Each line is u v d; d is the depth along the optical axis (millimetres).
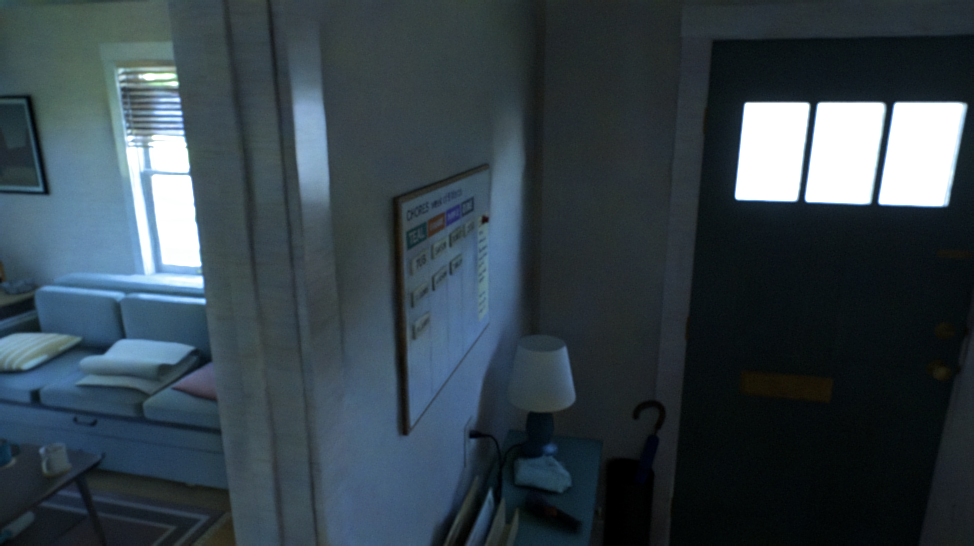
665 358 2371
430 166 1212
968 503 2262
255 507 860
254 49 687
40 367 3343
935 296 2115
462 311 1448
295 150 714
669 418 2429
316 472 825
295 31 697
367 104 925
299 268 751
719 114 2130
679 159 2175
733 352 2322
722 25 2034
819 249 2164
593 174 2278
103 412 3056
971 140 1975
